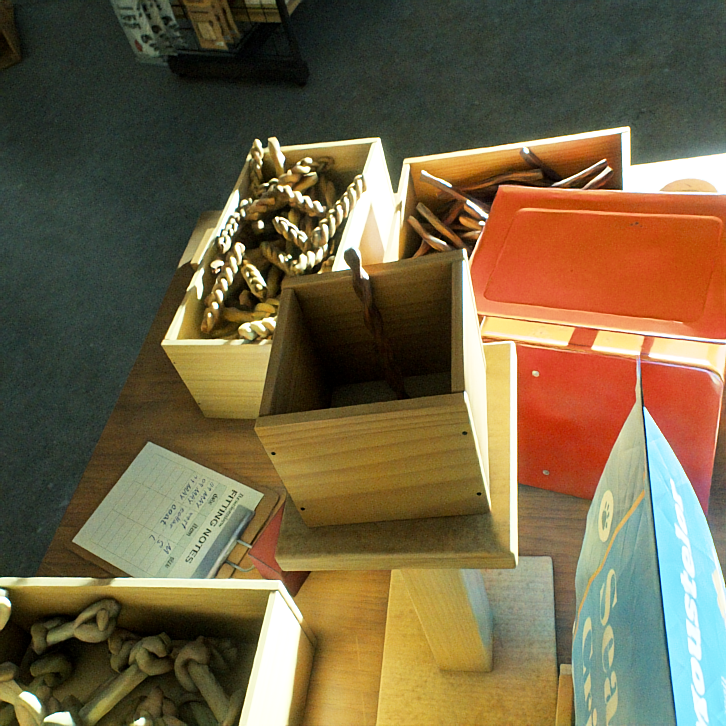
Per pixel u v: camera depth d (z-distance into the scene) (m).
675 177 1.056
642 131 2.282
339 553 0.490
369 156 1.070
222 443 1.011
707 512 0.758
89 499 1.014
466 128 2.528
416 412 0.412
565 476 0.808
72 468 2.079
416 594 0.633
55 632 0.812
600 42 2.603
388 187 1.135
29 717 0.732
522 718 0.697
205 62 3.122
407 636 0.768
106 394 2.220
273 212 1.112
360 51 3.005
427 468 0.448
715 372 0.629
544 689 0.707
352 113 2.765
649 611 0.321
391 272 0.484
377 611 0.812
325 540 0.498
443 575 0.603
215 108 3.040
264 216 1.111
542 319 0.640
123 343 2.336
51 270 2.663
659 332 0.601
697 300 0.613
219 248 1.029
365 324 0.495
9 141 3.297
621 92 2.416
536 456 0.804
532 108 2.494
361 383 0.561
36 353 2.413
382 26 3.071
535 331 0.701
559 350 0.680
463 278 0.462
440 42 2.884
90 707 0.730
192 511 0.952
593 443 0.751
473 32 2.861
